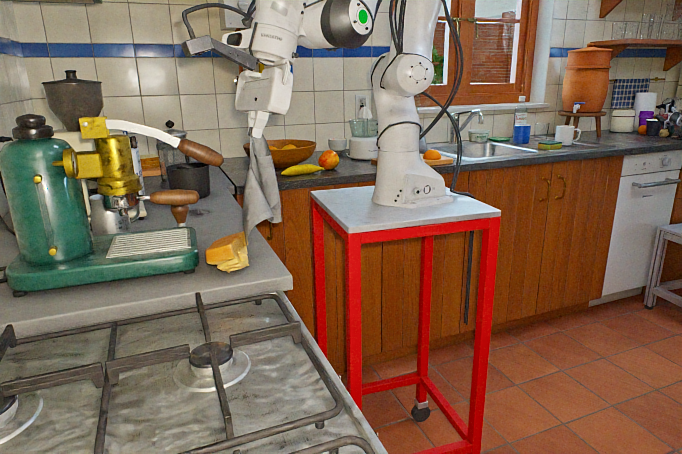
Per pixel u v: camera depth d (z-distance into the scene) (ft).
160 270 2.792
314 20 2.792
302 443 1.661
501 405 6.100
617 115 9.247
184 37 6.427
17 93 5.327
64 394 1.940
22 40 5.768
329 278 6.040
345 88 7.482
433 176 4.117
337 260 6.013
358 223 3.606
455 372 6.795
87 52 6.054
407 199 4.049
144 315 2.524
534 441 5.494
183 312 2.520
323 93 7.370
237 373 2.042
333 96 7.444
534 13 8.853
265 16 2.693
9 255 3.237
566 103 8.498
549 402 6.145
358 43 2.806
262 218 2.857
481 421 4.506
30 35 5.785
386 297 6.461
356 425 1.734
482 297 4.120
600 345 7.405
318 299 4.906
